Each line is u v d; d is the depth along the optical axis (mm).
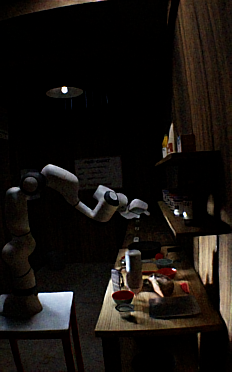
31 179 1190
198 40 1158
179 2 1433
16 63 2660
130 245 2263
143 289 1513
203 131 1300
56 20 2612
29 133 4359
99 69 3503
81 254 4642
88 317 2697
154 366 1558
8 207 1226
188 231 1083
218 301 1152
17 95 3663
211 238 1275
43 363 1895
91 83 3565
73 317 1501
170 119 2582
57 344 2188
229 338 947
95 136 4528
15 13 1662
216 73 978
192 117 1545
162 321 1133
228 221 1000
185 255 2085
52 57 2624
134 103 4400
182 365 1538
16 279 1237
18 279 1234
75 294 3314
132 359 1555
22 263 1211
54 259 4258
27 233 1287
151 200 4497
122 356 1711
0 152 3360
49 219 4660
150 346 1706
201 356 1088
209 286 1328
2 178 3342
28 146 4298
